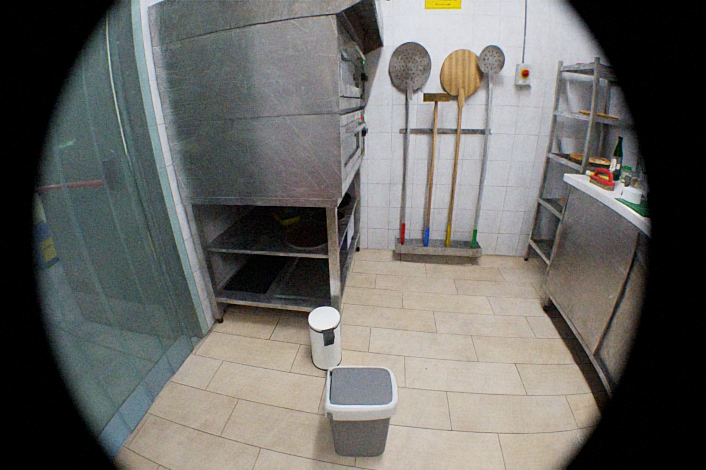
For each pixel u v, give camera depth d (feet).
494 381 4.425
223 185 4.615
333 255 4.764
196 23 3.678
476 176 7.417
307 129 4.008
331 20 3.402
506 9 5.767
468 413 3.977
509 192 7.398
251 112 4.057
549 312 5.771
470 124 6.951
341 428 3.268
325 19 3.409
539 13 5.613
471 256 7.478
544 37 5.804
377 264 7.976
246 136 4.214
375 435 3.309
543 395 4.062
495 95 6.568
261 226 6.288
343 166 4.302
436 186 7.728
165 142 4.462
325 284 5.962
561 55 5.860
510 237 7.868
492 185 7.422
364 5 4.723
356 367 3.576
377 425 3.217
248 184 4.522
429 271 7.543
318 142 4.051
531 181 7.166
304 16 3.437
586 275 4.320
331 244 4.688
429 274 7.414
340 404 3.119
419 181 7.763
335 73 3.650
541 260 7.713
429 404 4.178
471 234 8.063
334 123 3.907
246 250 5.273
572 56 5.794
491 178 7.357
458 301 6.365
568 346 4.865
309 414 4.135
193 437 3.761
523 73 5.985
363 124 5.281
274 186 4.450
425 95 6.483
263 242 5.547
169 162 4.589
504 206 7.569
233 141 4.283
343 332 5.674
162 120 4.352
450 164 7.431
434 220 8.113
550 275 5.522
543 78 6.172
